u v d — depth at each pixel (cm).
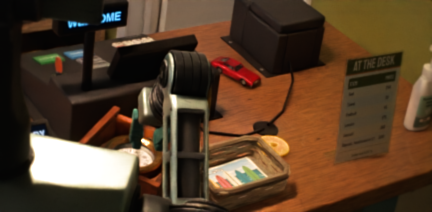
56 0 89.4
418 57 222.6
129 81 182.4
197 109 132.3
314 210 175.0
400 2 224.9
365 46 237.8
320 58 229.0
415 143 201.2
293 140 194.2
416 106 202.3
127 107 180.5
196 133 132.6
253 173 179.4
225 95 205.8
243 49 225.8
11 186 87.5
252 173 179.4
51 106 180.7
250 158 184.8
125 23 173.9
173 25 358.6
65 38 392.3
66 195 87.6
